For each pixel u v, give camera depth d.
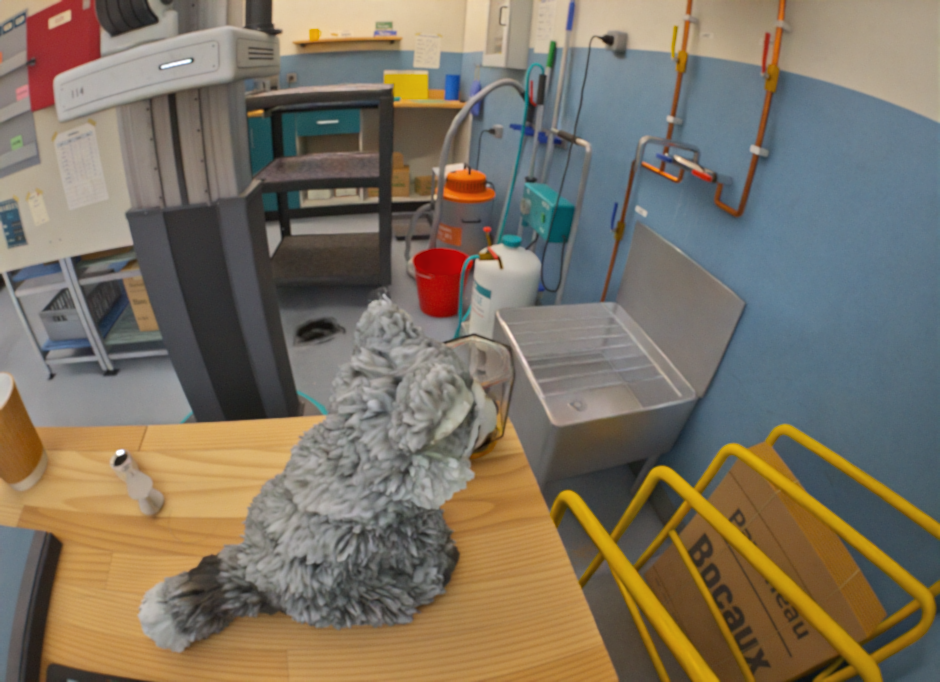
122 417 1.341
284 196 2.219
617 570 0.439
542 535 0.353
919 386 0.427
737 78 0.749
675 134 1.015
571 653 0.261
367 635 0.266
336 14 2.615
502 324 1.248
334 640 0.259
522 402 1.119
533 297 1.585
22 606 0.170
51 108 0.838
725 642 0.666
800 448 0.705
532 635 0.275
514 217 2.338
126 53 0.361
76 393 1.388
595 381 1.392
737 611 0.653
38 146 0.886
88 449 0.354
